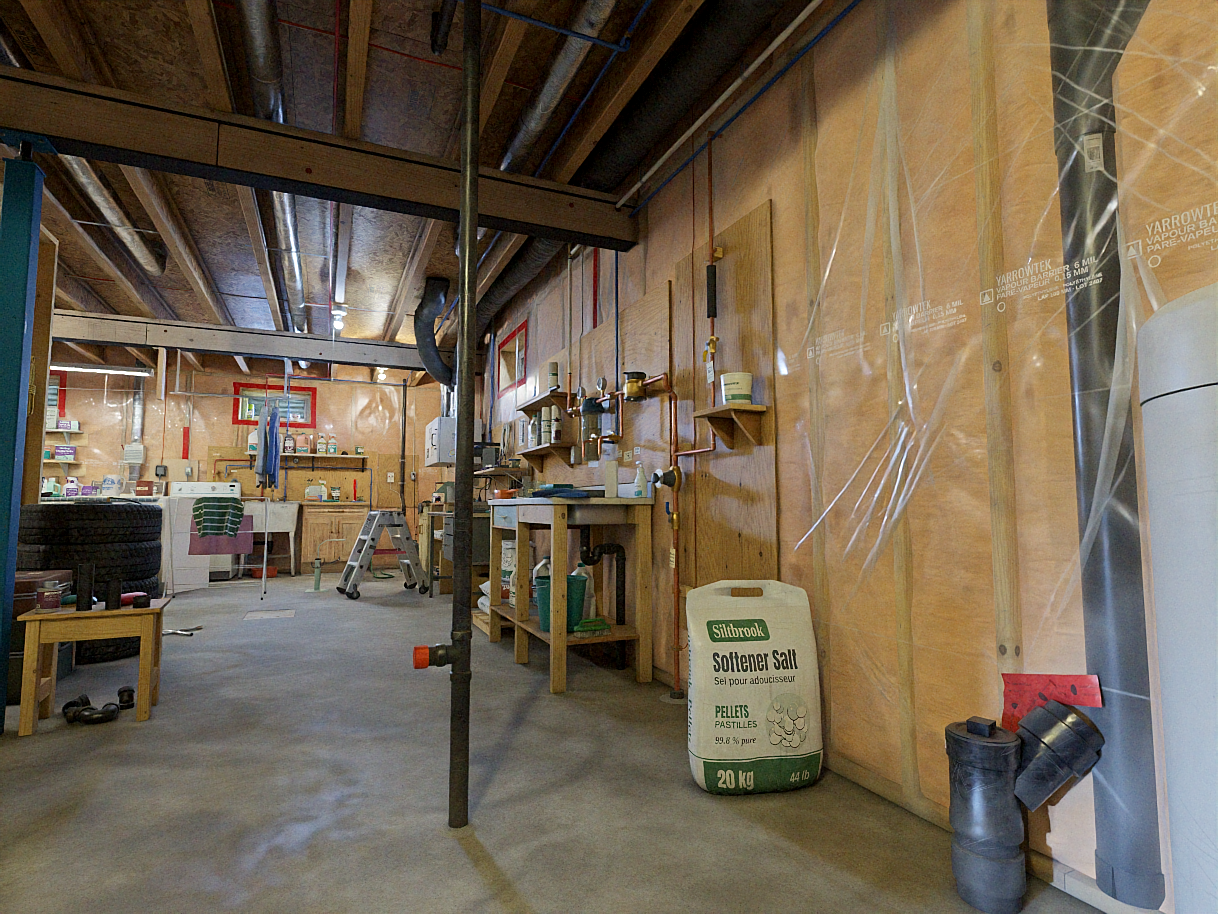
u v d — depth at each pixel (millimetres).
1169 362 754
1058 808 1361
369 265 4914
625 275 3476
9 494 2280
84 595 2384
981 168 1570
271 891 1346
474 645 3737
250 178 2684
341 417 8255
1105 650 1292
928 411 1690
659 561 3011
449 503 6102
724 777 1776
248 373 7770
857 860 1466
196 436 7600
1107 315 1323
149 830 1599
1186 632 734
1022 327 1486
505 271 4705
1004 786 1280
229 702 2645
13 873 1411
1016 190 1486
